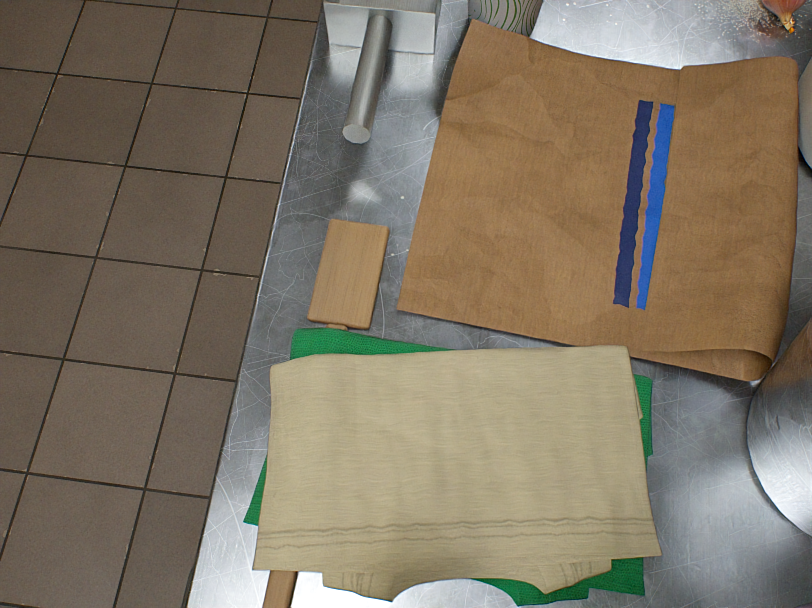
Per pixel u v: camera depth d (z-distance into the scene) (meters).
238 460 0.513
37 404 1.414
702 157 0.593
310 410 0.506
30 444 1.386
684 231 0.569
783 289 0.527
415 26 0.615
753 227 0.553
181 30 1.746
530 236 0.572
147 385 1.426
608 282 0.557
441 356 0.527
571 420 0.511
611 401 0.515
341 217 0.583
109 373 1.435
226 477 0.509
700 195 0.581
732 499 0.500
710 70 0.616
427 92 0.626
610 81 0.626
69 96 1.680
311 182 0.595
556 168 0.595
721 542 0.490
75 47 1.731
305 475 0.491
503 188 0.588
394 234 0.577
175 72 1.701
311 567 0.478
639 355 0.535
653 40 0.644
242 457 0.514
